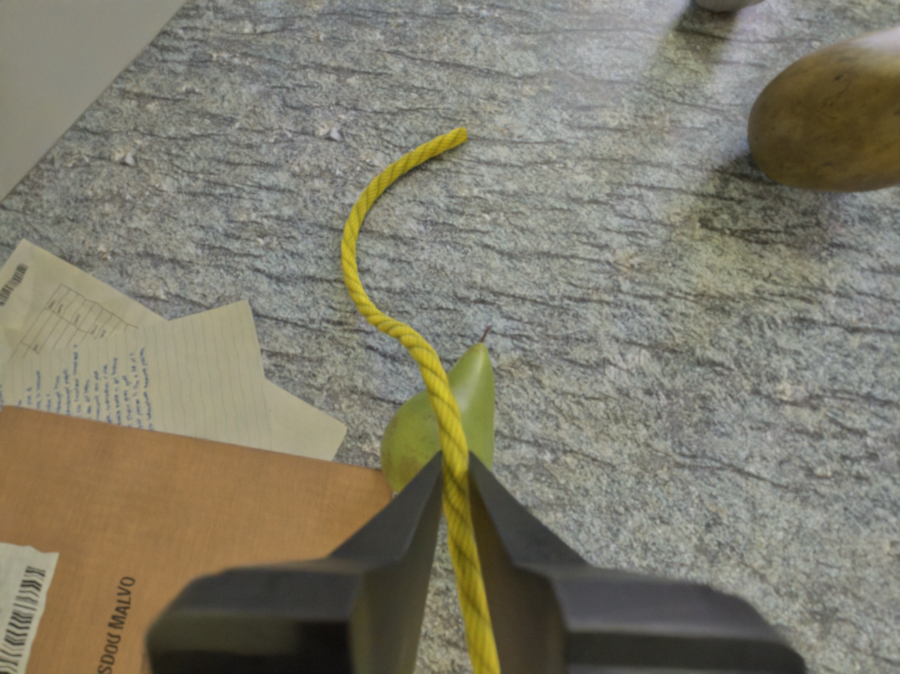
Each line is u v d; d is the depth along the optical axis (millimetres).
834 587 159
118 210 217
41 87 208
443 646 165
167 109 228
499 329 189
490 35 222
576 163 203
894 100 133
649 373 180
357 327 195
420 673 164
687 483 170
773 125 164
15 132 210
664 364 181
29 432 192
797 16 210
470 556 97
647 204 196
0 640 174
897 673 152
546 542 63
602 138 205
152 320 202
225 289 204
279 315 199
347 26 230
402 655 60
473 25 224
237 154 219
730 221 191
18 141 214
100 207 218
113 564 176
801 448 170
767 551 163
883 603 157
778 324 181
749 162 197
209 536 176
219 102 226
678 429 175
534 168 204
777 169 174
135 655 169
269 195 212
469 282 195
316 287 200
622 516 170
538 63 216
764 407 174
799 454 169
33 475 187
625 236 194
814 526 164
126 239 213
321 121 219
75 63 214
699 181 197
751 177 195
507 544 63
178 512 179
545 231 197
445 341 190
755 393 176
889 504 163
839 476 167
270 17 236
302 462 179
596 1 221
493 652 86
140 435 186
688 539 166
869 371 174
